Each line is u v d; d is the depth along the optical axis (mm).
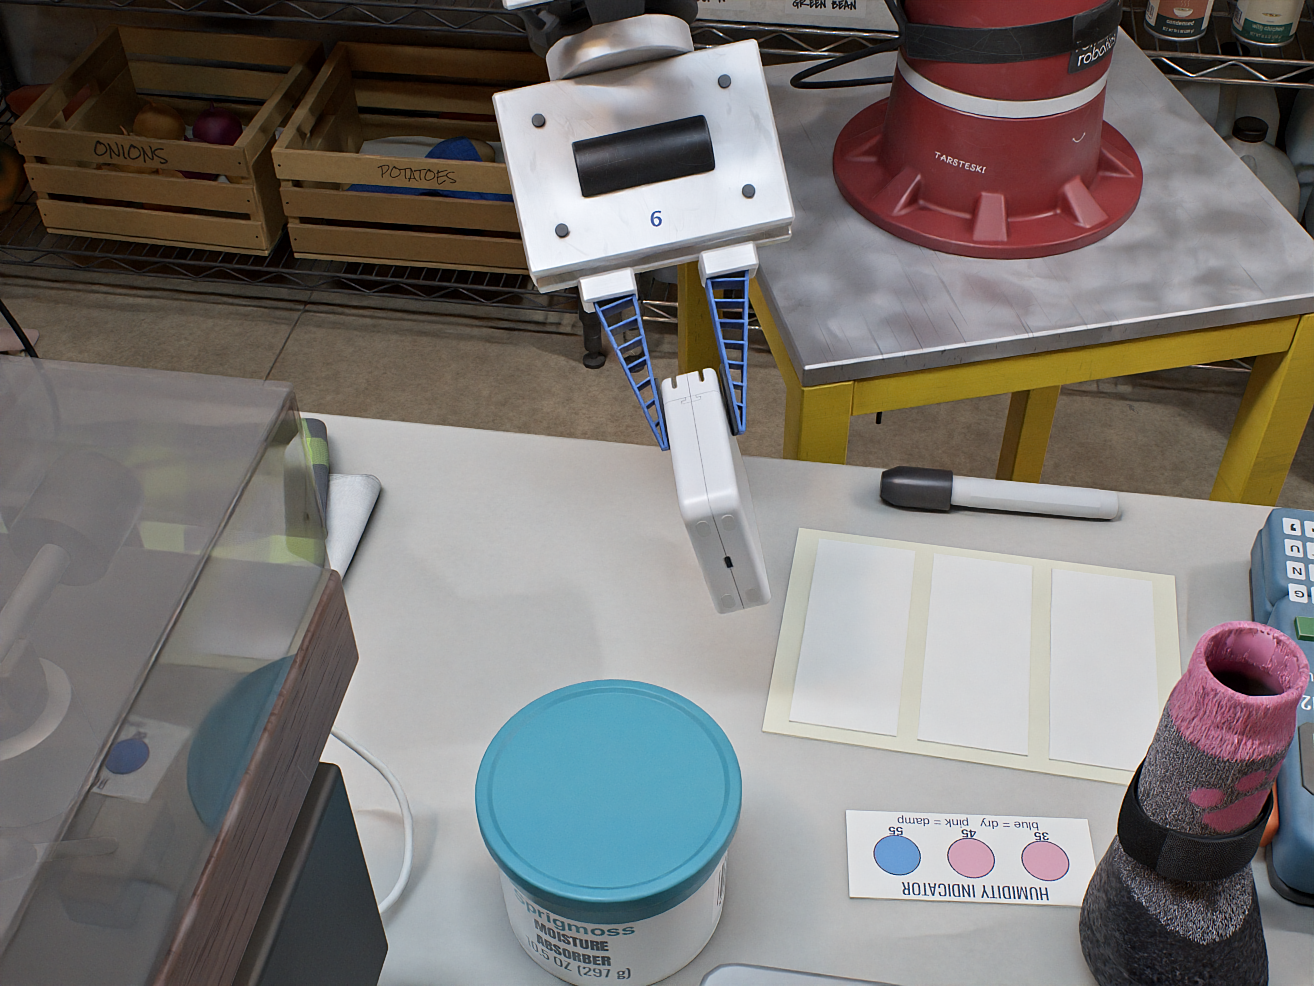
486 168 1943
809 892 669
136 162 2021
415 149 2253
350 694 752
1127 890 588
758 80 685
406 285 2243
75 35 2390
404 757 724
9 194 2140
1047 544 821
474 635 779
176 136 2257
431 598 798
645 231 682
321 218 2135
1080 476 1931
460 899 669
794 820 696
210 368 2108
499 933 657
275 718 407
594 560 816
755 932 656
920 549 818
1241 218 1003
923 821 693
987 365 928
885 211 995
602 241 682
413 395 2061
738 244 685
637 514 841
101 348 2143
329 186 2156
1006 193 976
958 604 787
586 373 2091
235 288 2242
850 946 650
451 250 2041
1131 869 585
